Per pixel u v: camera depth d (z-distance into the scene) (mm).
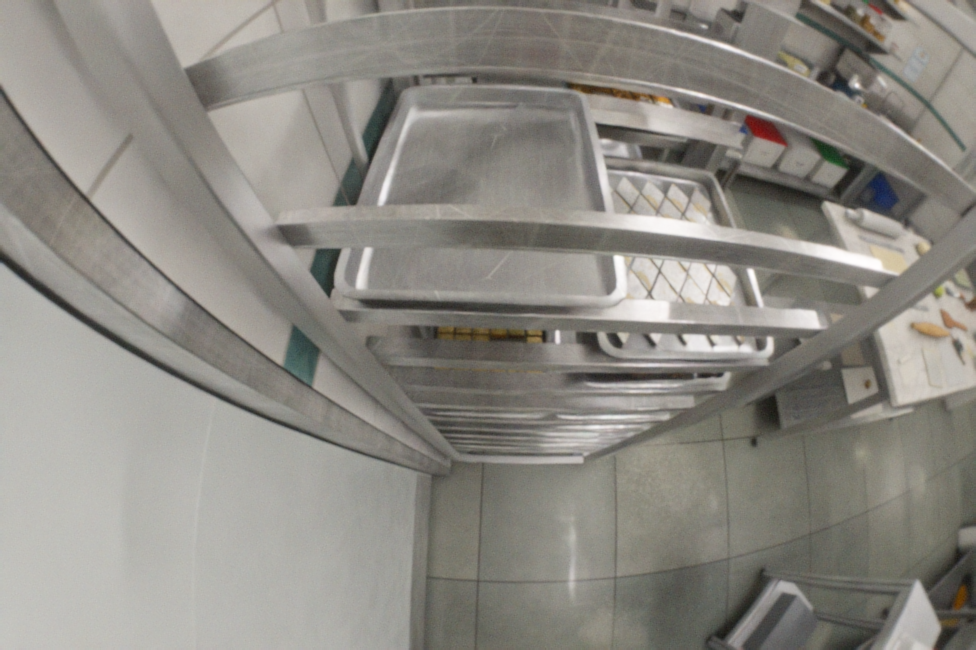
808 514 1236
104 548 112
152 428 180
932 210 1522
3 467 54
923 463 1242
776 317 305
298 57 98
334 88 257
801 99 96
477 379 494
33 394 84
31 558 54
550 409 561
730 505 1299
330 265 347
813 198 2210
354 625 499
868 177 1667
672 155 2268
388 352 397
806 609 844
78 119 66
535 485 1370
